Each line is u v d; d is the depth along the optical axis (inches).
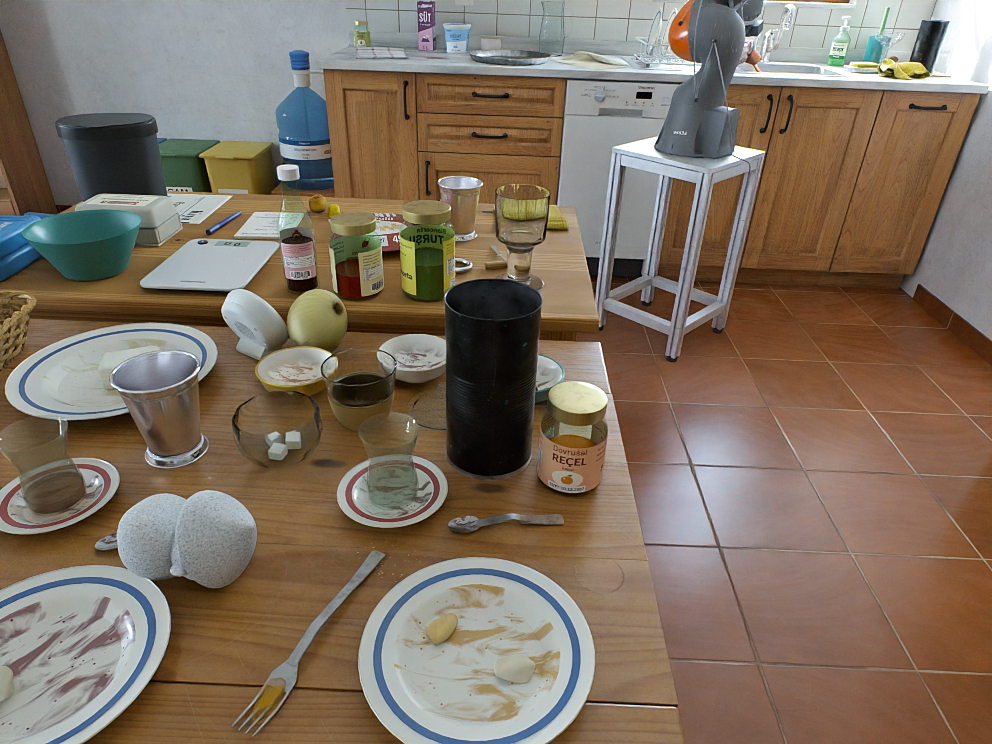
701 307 114.61
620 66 107.79
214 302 42.18
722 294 103.29
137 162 53.38
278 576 24.60
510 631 22.63
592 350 39.99
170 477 29.08
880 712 52.11
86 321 41.16
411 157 111.74
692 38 83.29
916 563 65.60
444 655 21.77
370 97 107.25
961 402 91.13
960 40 110.78
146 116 54.52
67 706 19.90
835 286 123.95
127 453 30.39
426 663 21.50
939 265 113.75
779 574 63.84
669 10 119.58
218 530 22.77
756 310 114.26
